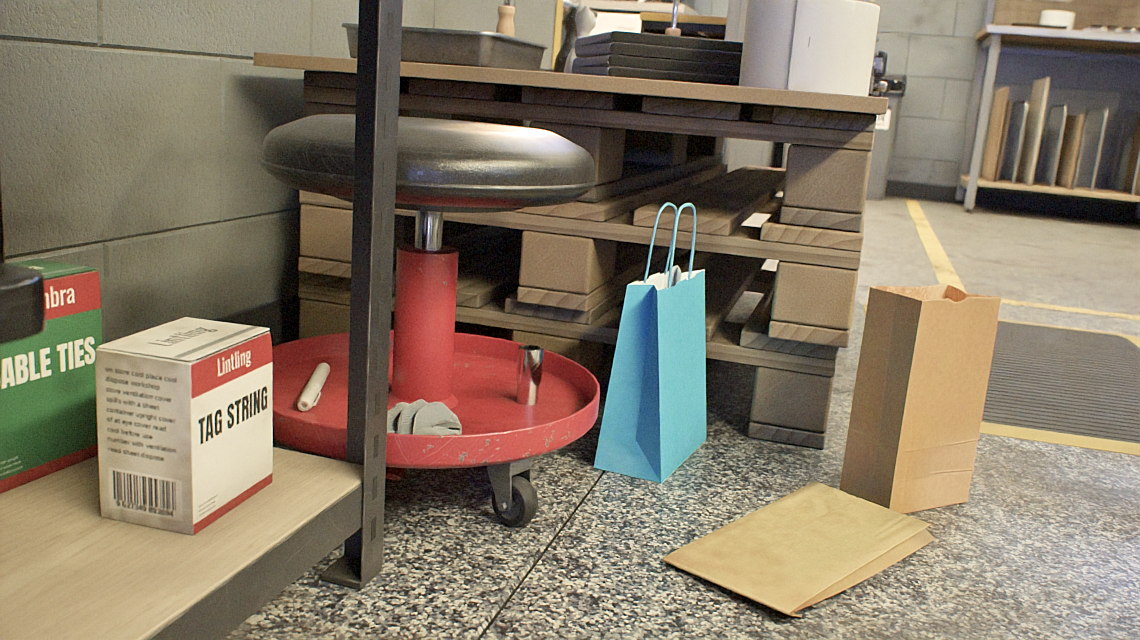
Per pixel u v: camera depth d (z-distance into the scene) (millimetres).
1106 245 3915
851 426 1121
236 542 695
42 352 755
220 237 1333
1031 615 883
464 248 1744
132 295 1182
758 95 1104
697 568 907
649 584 889
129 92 1129
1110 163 5120
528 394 1066
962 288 2608
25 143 996
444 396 1043
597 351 1451
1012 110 5120
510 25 1572
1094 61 5047
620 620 824
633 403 1141
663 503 1071
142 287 1197
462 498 1043
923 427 1068
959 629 849
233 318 1377
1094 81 5066
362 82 785
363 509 823
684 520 1031
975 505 1130
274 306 1474
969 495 1159
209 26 1248
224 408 717
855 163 1187
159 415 683
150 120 1169
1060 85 5117
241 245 1383
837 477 1186
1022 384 1660
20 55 974
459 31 1238
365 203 805
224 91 1296
